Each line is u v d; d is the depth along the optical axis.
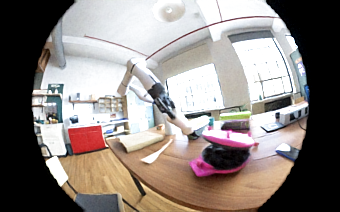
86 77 1.737
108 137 1.889
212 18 1.103
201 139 0.489
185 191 0.130
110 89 2.543
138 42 2.065
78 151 0.904
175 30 1.814
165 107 0.292
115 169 0.899
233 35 1.534
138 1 0.702
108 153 1.438
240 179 0.099
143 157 0.349
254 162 0.124
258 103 1.367
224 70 1.955
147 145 0.499
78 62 1.389
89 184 0.329
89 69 1.814
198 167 0.195
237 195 0.056
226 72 1.924
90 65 1.831
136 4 0.766
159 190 0.141
